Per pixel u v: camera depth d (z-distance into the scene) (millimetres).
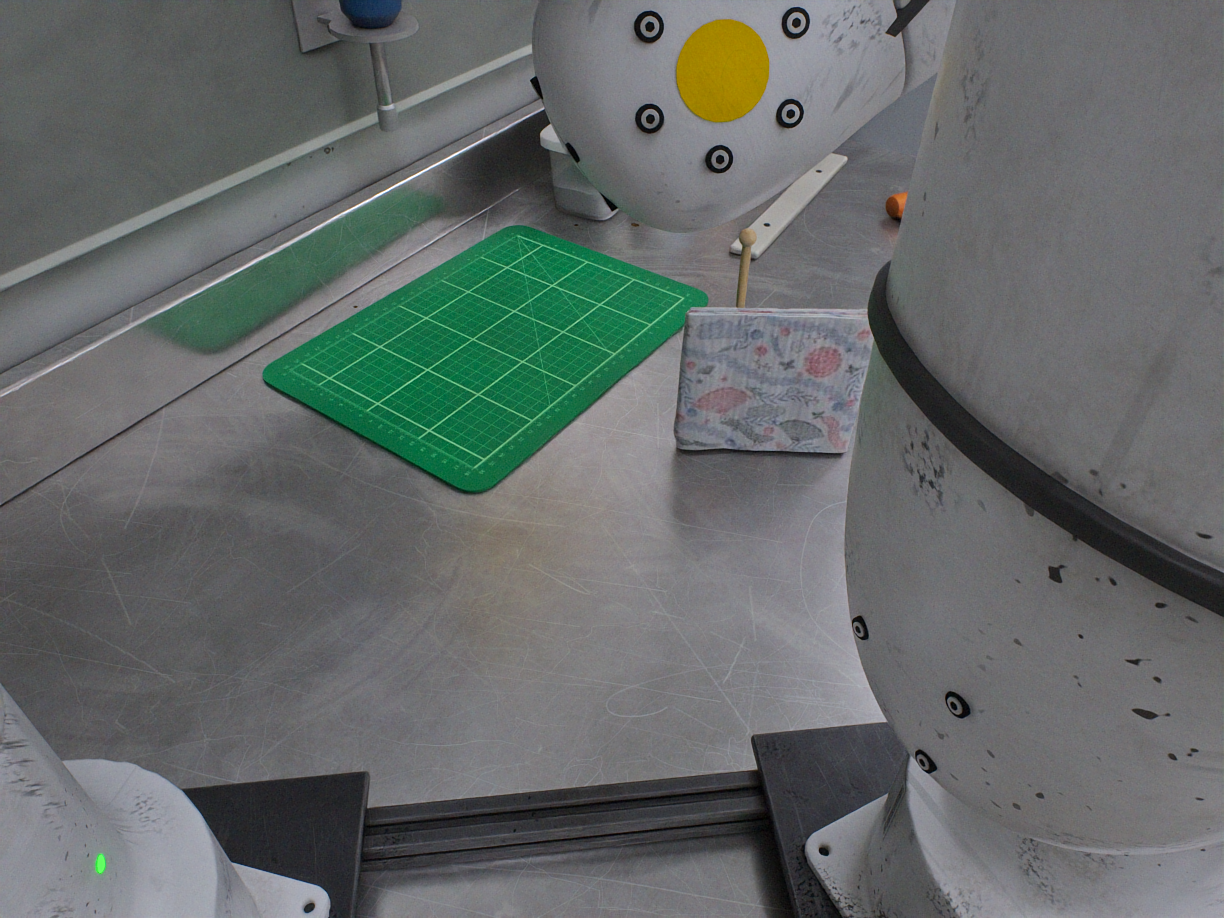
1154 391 85
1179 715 103
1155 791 114
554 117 218
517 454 586
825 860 361
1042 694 115
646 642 478
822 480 577
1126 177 80
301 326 699
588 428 612
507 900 377
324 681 456
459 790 413
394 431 601
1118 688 106
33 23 469
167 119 551
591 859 390
